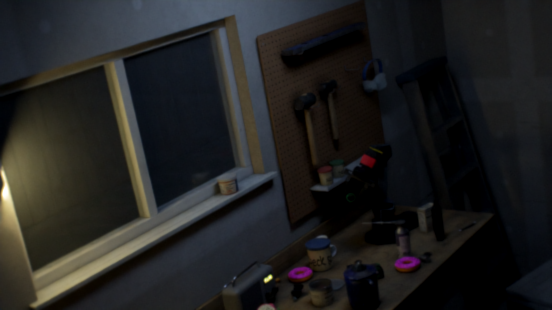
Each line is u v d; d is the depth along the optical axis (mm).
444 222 3790
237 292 3100
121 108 2939
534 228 4807
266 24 3450
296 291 3285
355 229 3896
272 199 3528
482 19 4572
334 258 3612
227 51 3353
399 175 4389
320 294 3168
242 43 3332
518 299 4207
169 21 3004
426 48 4574
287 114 3551
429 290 3408
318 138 3742
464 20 4639
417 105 4286
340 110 3876
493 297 4863
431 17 4607
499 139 4753
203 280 3203
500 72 4612
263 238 3489
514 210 4847
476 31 4617
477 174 4646
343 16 3865
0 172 2473
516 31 4476
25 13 2521
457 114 4579
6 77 2477
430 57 4615
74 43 2671
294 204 3616
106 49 2777
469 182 4675
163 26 2982
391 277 3331
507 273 4773
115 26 2804
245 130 3466
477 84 4722
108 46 2783
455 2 4636
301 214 3660
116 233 2948
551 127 4537
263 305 3114
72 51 2666
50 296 2606
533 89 4527
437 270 3346
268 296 3235
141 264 2941
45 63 2586
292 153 3590
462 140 4621
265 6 3440
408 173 4466
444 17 4708
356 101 3983
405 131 4422
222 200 3238
